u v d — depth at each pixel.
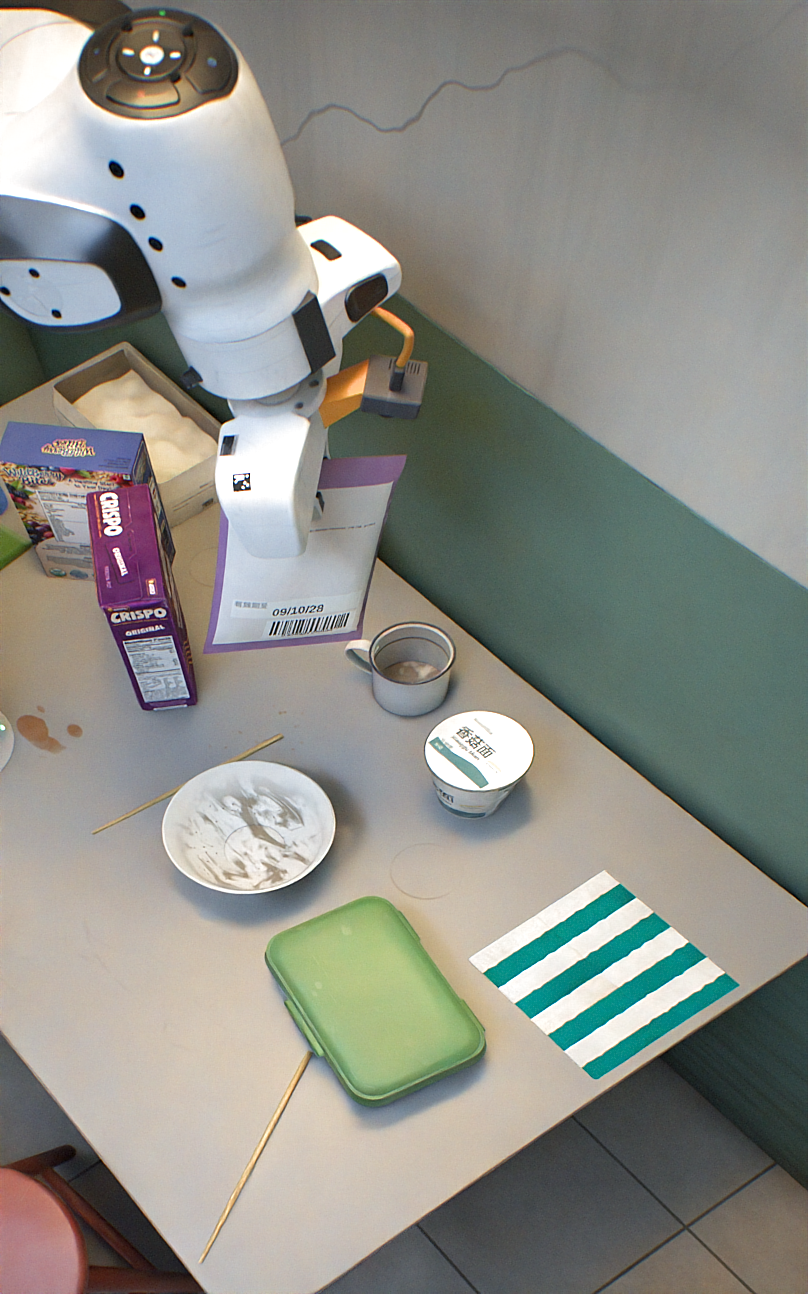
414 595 1.355
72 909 1.221
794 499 0.832
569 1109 1.095
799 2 0.634
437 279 0.982
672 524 0.944
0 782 1.293
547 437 0.996
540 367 0.950
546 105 0.790
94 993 1.179
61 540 1.331
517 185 0.851
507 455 1.057
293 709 1.304
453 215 0.920
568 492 1.022
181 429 1.435
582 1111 1.806
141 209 0.605
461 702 1.290
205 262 0.626
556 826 1.218
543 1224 1.742
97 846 1.250
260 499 0.740
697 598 0.980
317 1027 1.072
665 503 0.934
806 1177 1.701
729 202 0.728
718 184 0.727
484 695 1.292
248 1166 1.089
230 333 0.671
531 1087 1.106
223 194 0.596
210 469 1.382
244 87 0.578
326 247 0.705
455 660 1.314
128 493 1.175
